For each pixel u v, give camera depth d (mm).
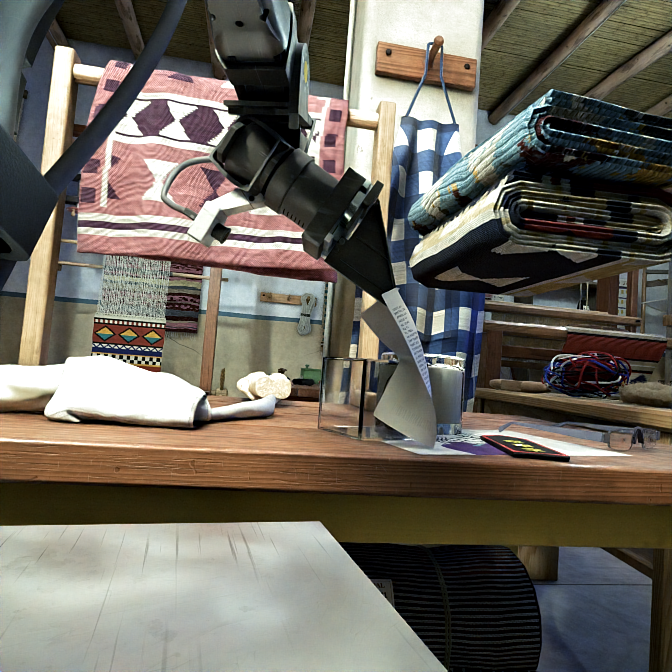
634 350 2140
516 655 704
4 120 123
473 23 1225
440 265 776
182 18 3517
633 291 2667
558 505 469
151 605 201
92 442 366
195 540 276
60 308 3735
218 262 892
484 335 2050
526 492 418
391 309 462
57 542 258
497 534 457
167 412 457
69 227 3773
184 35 3695
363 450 418
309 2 3098
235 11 375
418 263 863
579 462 444
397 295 476
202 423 512
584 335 2088
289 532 301
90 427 428
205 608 202
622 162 591
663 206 628
